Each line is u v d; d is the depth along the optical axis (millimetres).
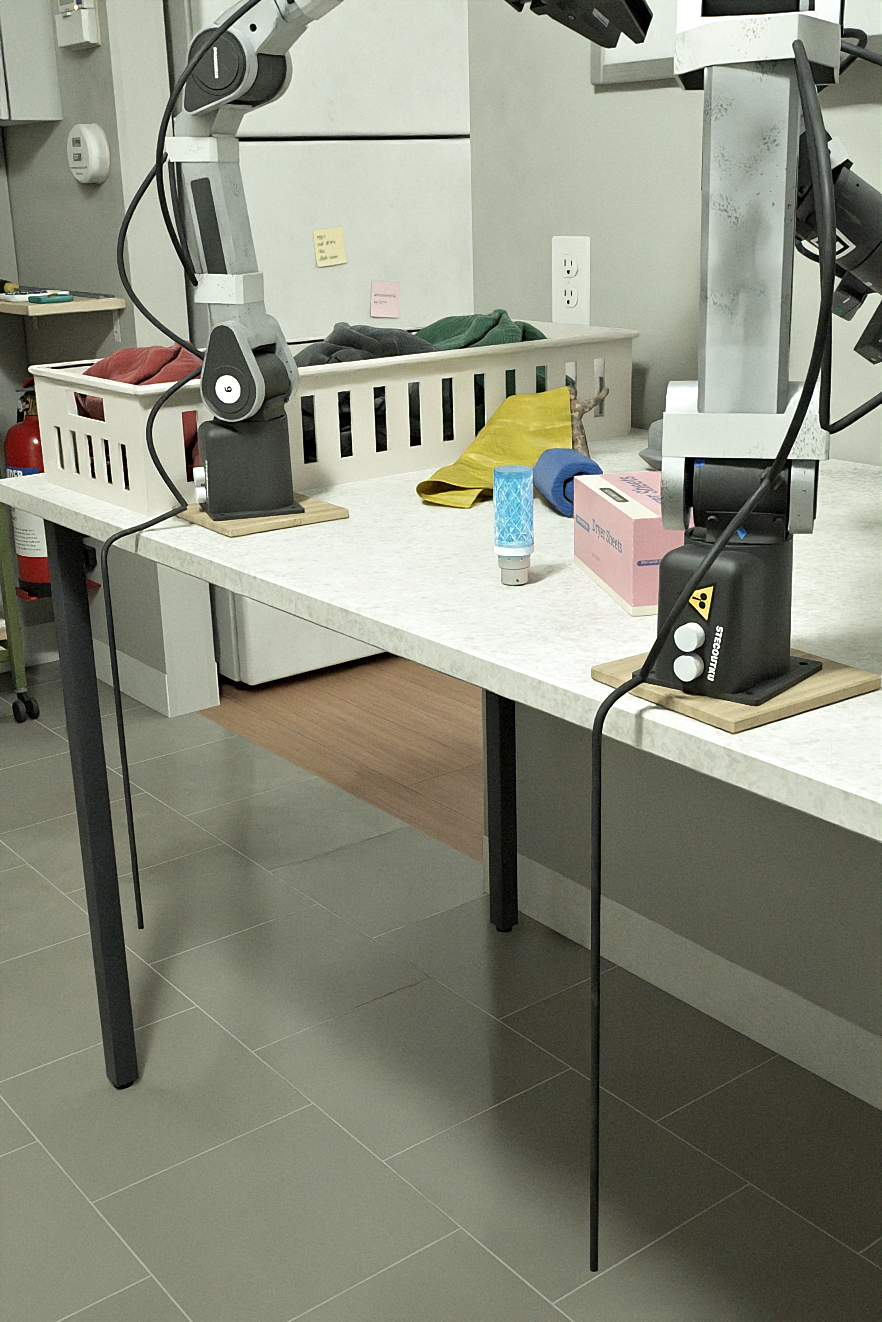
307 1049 2009
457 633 1083
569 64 1893
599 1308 1536
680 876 2052
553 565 1262
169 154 1364
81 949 2290
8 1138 1839
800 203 1098
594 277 1938
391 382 1636
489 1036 2026
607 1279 1576
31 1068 1984
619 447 1792
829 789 806
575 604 1146
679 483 896
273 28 1296
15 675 3250
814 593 1156
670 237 1819
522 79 1967
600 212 1905
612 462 1701
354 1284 1579
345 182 3178
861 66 1558
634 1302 1542
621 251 1890
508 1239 1639
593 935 936
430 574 1245
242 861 2571
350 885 2471
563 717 975
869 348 1120
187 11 2944
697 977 2062
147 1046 2027
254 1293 1571
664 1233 1641
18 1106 1903
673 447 897
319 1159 1782
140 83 2900
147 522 1427
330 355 1717
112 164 2941
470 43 2033
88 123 2986
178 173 3100
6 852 2633
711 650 900
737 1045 1988
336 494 1573
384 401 1675
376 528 1415
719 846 1977
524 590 1189
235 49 1294
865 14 1529
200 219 1375
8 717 3306
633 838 2114
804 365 1699
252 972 2209
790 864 1882
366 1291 1569
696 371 1832
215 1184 1744
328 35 3073
